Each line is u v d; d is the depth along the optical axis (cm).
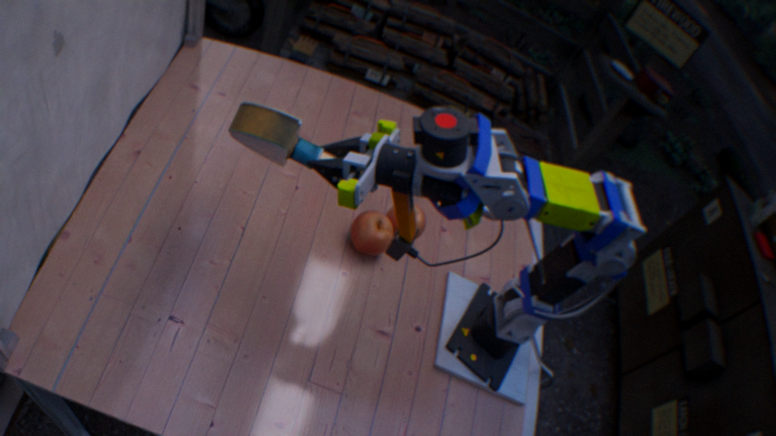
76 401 76.4
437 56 199.4
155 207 87.6
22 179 67.3
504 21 193.9
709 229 112.6
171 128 94.3
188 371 77.8
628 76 119.5
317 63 214.9
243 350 79.0
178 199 88.3
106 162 91.1
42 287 82.2
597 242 44.5
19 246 73.9
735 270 97.6
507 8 185.7
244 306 81.5
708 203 112.9
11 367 77.6
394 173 50.8
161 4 81.7
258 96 98.3
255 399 76.5
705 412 105.4
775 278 86.6
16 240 72.3
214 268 83.7
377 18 202.2
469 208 48.0
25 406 168.0
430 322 81.3
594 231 44.3
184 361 78.3
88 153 84.7
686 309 116.9
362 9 200.6
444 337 78.9
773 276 86.7
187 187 89.2
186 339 79.5
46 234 82.4
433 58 200.3
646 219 209.4
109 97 81.4
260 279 83.1
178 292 82.1
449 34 194.4
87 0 59.3
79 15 59.9
